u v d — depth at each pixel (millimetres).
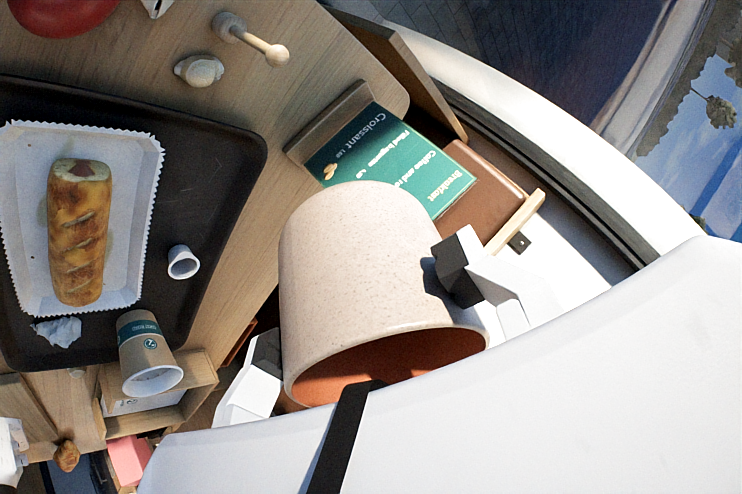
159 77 185
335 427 57
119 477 460
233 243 368
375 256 99
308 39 236
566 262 638
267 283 479
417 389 55
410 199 133
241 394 109
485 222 710
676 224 485
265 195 345
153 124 205
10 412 246
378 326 82
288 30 219
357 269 96
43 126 134
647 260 492
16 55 102
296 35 227
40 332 229
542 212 680
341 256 102
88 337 299
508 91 743
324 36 242
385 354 155
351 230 109
